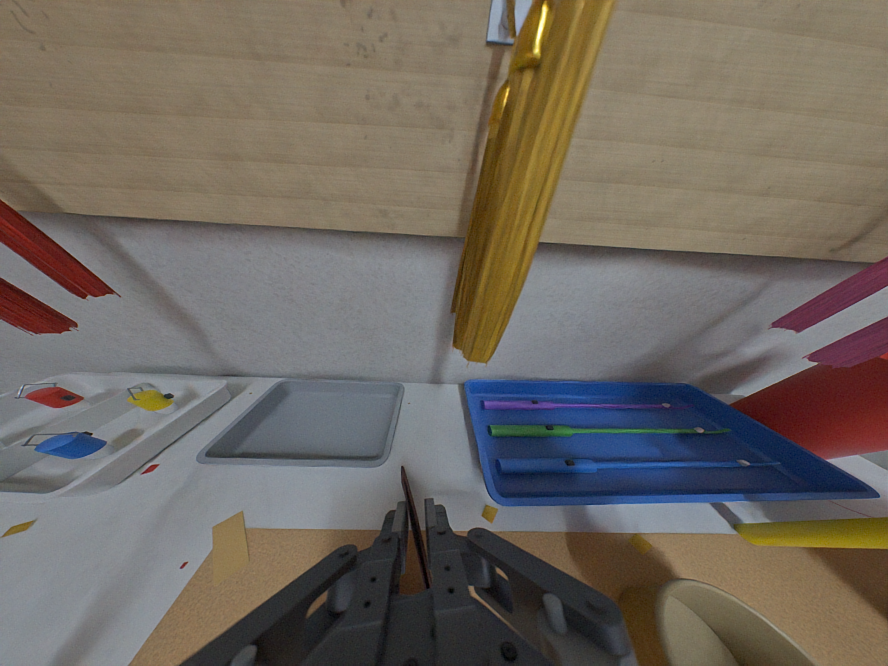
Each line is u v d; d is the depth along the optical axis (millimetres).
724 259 179
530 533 157
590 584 135
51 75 103
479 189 108
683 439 241
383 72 102
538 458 200
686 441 239
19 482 168
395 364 292
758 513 178
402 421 245
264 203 142
